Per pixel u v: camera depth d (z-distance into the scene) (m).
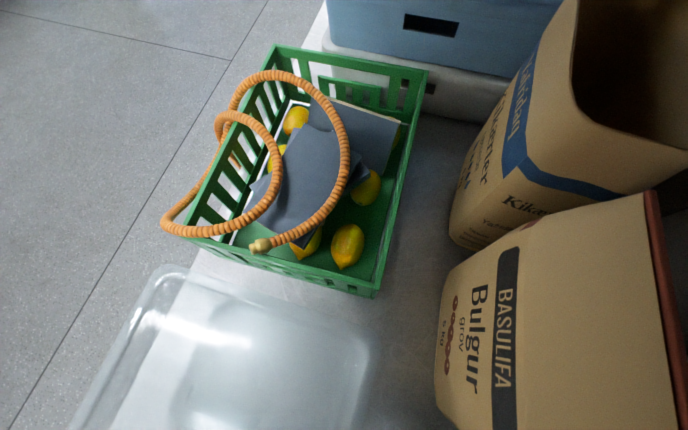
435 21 0.581
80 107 0.975
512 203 0.345
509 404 0.234
